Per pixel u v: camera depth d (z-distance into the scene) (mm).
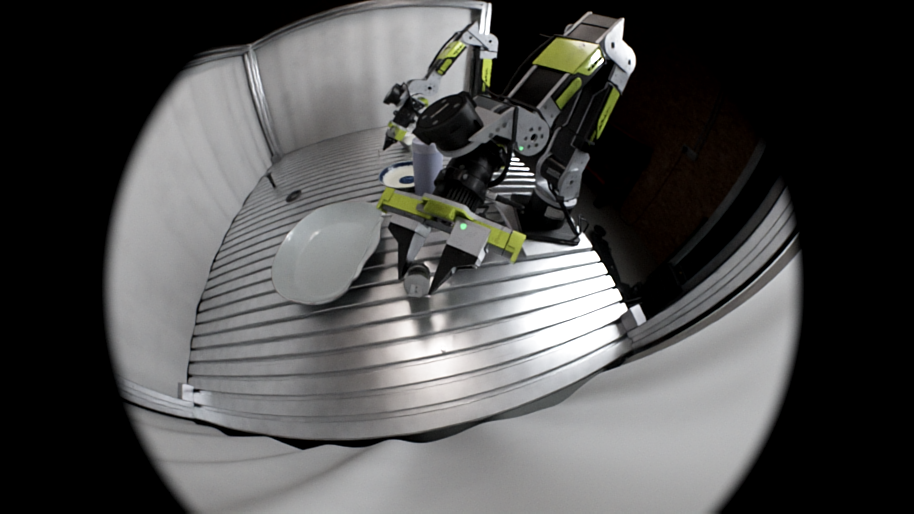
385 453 162
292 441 689
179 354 184
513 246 218
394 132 506
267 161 618
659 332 243
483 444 150
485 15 335
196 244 286
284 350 278
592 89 174
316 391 253
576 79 135
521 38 1734
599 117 198
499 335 319
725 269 112
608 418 104
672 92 537
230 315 297
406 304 337
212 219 348
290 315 311
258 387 236
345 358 285
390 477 105
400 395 266
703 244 489
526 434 137
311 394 250
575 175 300
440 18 355
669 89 544
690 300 179
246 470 59
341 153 636
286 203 478
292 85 432
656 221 1384
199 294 295
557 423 150
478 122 172
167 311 167
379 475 105
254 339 278
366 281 355
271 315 306
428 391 272
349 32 322
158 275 144
